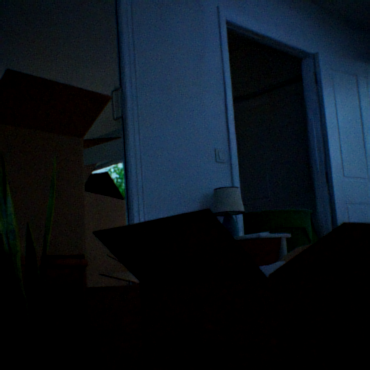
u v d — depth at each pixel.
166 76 3.329
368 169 4.565
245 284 1.024
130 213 2.996
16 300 1.019
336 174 4.321
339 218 4.258
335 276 1.111
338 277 1.117
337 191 4.295
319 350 1.042
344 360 1.088
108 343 2.140
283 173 5.100
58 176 1.648
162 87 3.292
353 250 1.027
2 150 1.521
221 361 1.060
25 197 1.554
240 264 0.994
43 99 1.537
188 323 1.131
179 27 3.473
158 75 3.285
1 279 1.049
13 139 1.552
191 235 1.001
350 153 4.466
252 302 1.009
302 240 3.916
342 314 1.106
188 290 1.136
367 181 4.533
